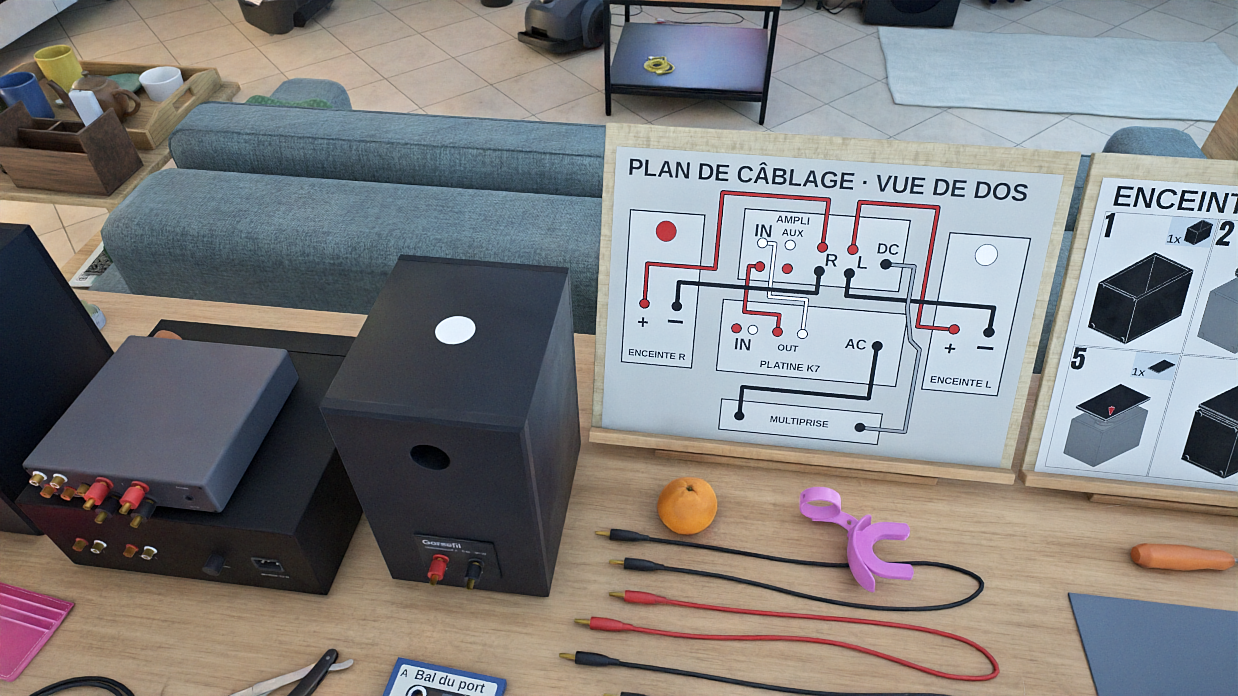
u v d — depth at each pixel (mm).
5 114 1551
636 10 3600
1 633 711
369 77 3138
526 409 573
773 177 757
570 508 811
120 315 1025
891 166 741
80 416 695
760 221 771
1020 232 745
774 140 748
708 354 816
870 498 817
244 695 674
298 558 691
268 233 1076
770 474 840
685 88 2811
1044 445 802
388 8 3633
